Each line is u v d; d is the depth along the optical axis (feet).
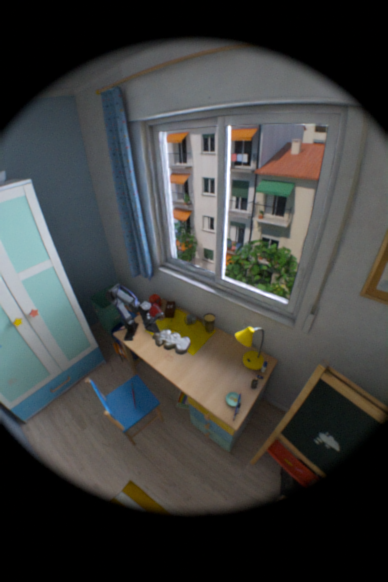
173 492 4.036
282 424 3.583
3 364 4.289
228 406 3.886
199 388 4.226
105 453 4.750
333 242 2.976
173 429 5.289
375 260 2.643
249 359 4.652
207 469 4.459
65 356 5.625
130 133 4.503
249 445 4.863
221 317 5.453
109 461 4.591
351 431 2.562
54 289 4.855
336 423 2.760
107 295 4.976
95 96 4.616
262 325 4.661
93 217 6.946
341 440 2.692
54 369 5.449
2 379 4.326
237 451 4.765
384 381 3.282
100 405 5.843
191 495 3.973
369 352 3.294
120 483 4.161
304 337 4.073
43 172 5.293
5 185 3.433
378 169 2.204
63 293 5.072
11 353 4.401
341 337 3.543
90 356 6.368
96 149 5.569
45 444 4.763
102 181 6.091
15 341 4.418
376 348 3.181
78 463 4.469
